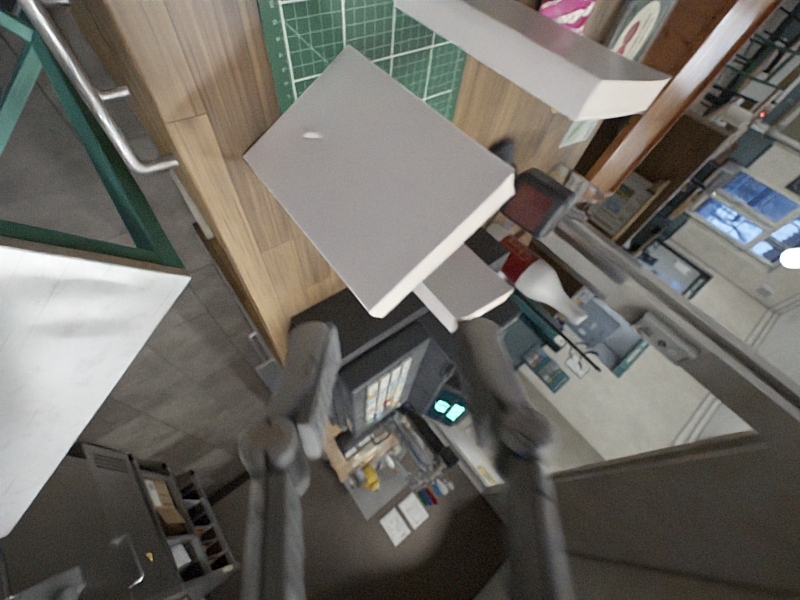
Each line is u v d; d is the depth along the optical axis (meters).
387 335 0.549
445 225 0.220
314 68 0.276
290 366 0.090
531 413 0.077
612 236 2.612
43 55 0.598
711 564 1.747
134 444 2.158
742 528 1.498
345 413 0.687
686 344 1.277
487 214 0.232
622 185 2.355
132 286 0.368
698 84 1.494
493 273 0.510
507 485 0.072
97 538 1.519
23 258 0.285
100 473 1.806
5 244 0.274
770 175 5.530
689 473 1.579
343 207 0.248
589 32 0.483
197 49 0.223
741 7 1.153
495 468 0.081
